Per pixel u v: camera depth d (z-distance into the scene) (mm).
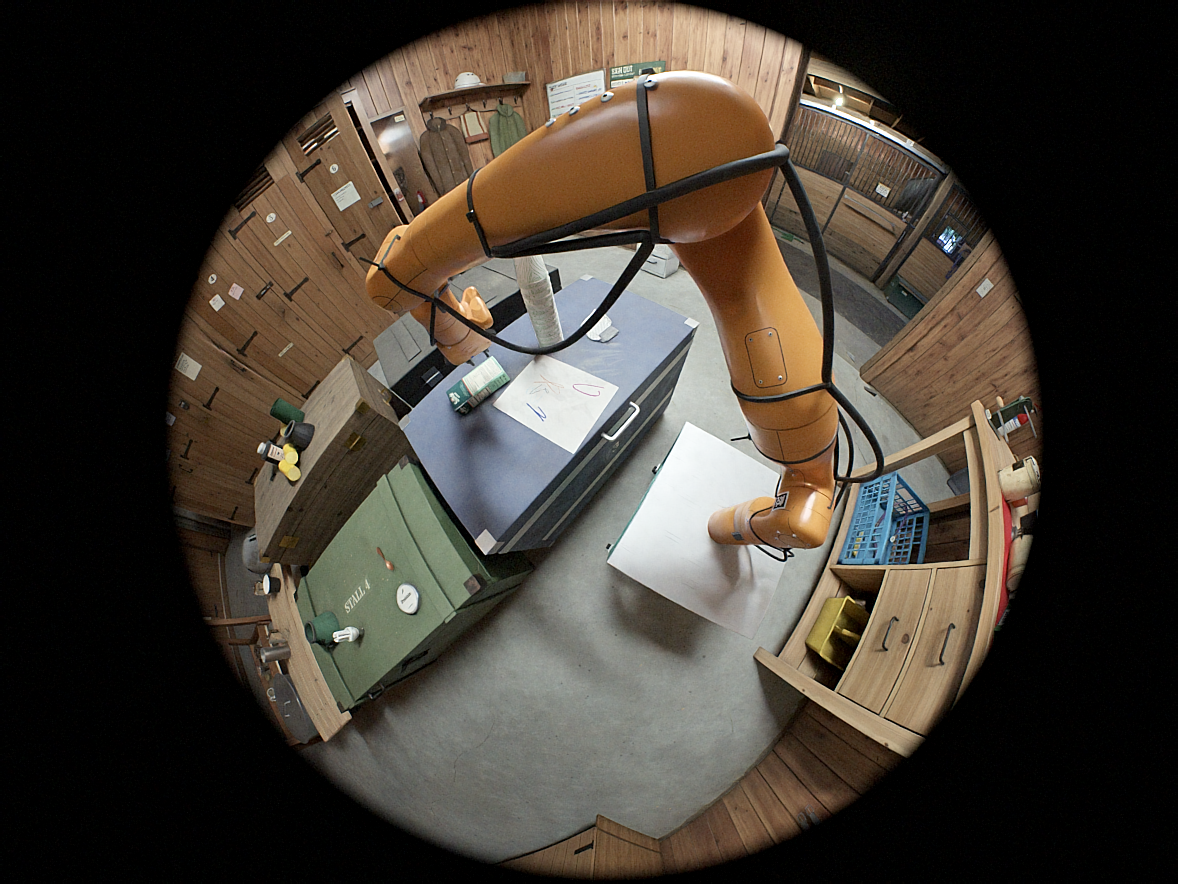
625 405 607
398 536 533
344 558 501
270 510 437
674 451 627
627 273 113
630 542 535
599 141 61
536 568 967
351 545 522
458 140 1074
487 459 533
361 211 761
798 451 167
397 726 528
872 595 577
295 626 398
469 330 367
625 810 384
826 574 725
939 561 423
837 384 1340
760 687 657
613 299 132
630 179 72
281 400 502
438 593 473
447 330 311
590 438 548
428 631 435
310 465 517
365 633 406
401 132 720
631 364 635
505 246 116
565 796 435
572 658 791
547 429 559
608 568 961
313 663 346
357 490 730
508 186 87
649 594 904
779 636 756
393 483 615
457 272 171
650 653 790
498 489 502
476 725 611
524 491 499
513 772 494
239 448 730
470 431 568
